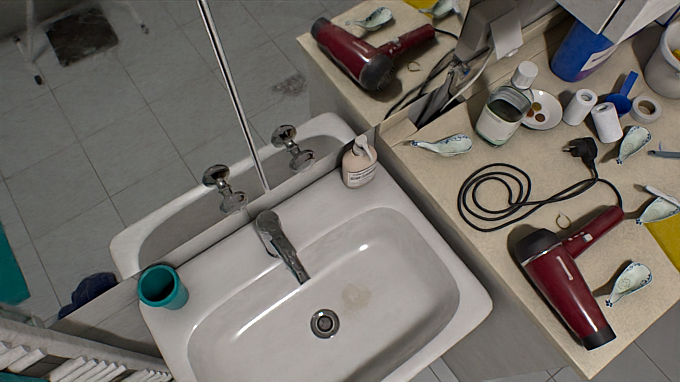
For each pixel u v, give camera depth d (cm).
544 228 88.0
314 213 102.8
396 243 110.7
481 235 94.2
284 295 108.3
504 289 93.0
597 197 97.6
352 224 105.5
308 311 107.7
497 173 99.4
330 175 106.6
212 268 97.8
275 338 105.2
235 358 102.7
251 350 103.9
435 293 105.4
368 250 112.9
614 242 93.5
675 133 103.9
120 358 94.2
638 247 93.1
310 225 101.6
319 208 103.3
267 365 102.6
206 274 97.2
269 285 103.4
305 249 100.8
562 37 115.4
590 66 104.4
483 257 92.7
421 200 104.4
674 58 98.7
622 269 91.2
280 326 106.3
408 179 104.2
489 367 128.2
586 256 92.3
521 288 89.8
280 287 107.1
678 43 108.2
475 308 94.2
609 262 91.8
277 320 106.7
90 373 88.4
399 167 104.8
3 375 66.0
